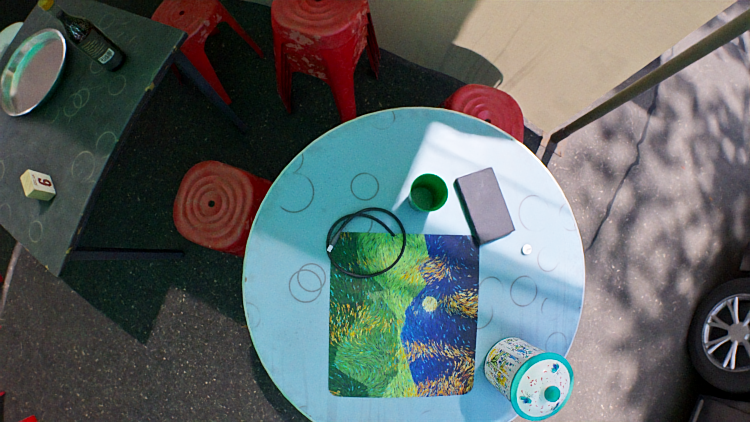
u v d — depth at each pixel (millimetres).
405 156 720
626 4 675
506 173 722
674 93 1595
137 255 1049
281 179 707
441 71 1497
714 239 1490
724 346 1185
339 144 719
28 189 608
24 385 1275
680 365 1395
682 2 574
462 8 1050
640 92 911
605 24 776
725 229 1501
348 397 656
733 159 1563
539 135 1517
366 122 726
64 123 709
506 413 659
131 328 1351
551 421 1352
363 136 722
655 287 1445
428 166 719
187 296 1382
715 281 1460
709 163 1549
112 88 723
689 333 1396
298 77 1515
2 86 687
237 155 1463
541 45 1012
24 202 680
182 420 1308
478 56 1276
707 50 618
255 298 676
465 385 664
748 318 1078
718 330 1259
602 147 1524
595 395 1370
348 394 656
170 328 1361
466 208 707
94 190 699
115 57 690
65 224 678
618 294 1435
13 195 681
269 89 1504
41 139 702
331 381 658
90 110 715
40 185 637
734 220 1511
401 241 697
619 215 1484
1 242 1367
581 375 1383
